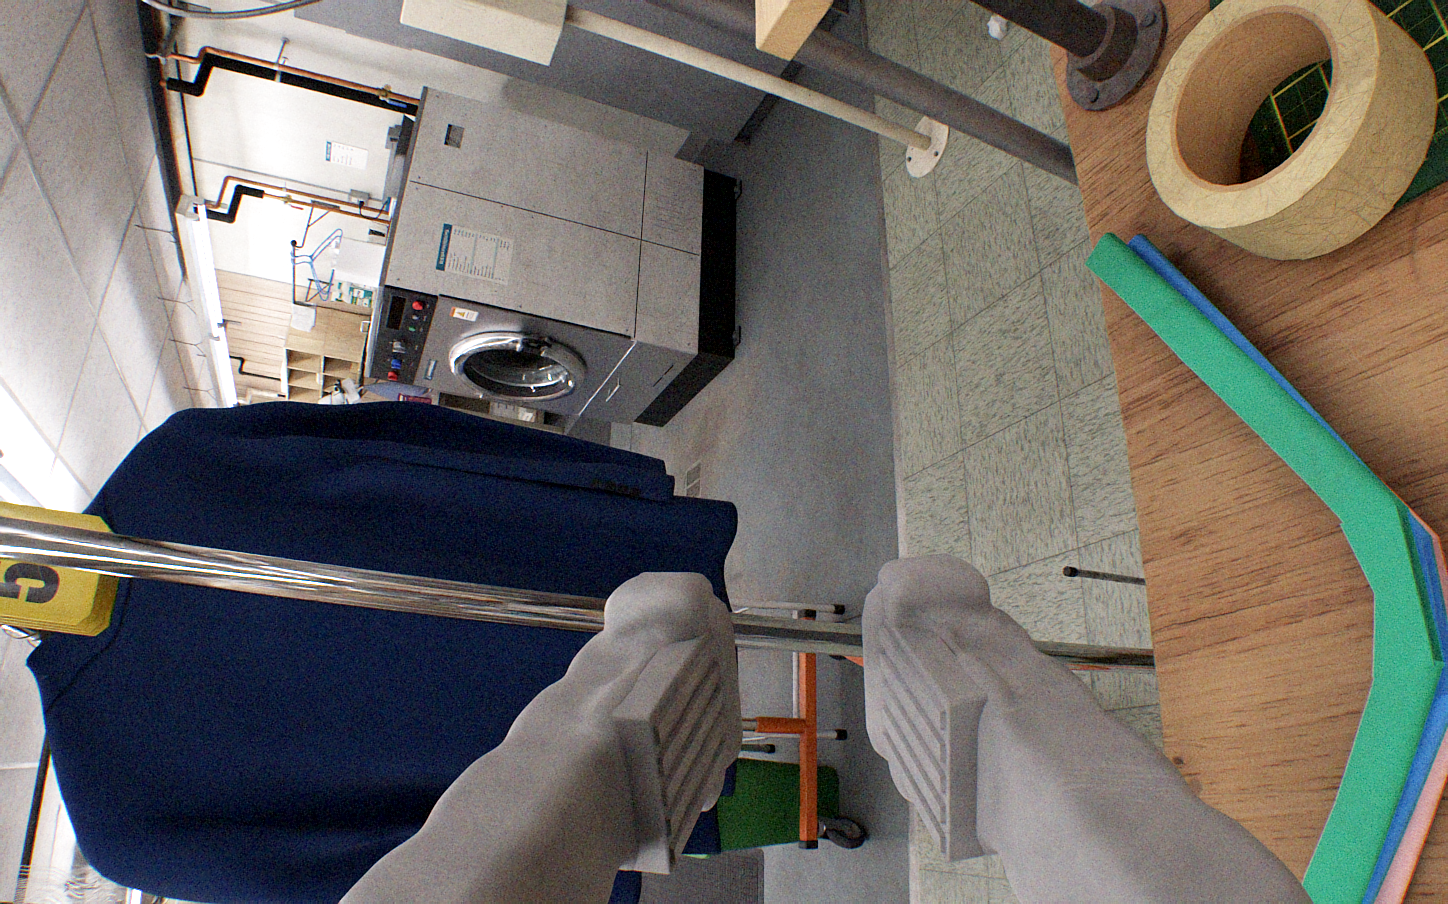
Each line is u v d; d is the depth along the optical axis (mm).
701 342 3220
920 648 120
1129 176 446
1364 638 296
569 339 3096
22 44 2163
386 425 1027
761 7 360
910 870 1837
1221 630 356
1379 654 264
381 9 2782
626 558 1111
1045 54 1863
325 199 4352
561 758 103
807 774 2021
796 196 2991
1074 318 1679
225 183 4138
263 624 868
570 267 3083
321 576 619
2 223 2295
